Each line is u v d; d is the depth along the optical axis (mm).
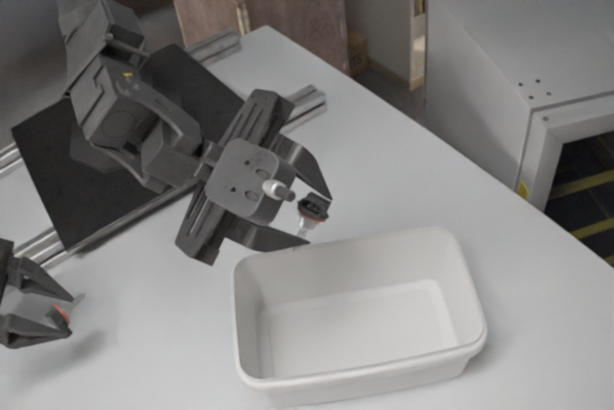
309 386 573
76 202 853
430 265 729
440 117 1230
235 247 823
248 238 478
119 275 806
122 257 829
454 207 832
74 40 453
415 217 827
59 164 920
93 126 404
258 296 729
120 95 398
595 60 892
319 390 606
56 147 953
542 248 762
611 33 949
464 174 875
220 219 474
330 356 687
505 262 754
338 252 694
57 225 823
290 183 389
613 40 933
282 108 473
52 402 666
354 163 915
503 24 986
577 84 850
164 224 866
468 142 1105
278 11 1679
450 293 696
